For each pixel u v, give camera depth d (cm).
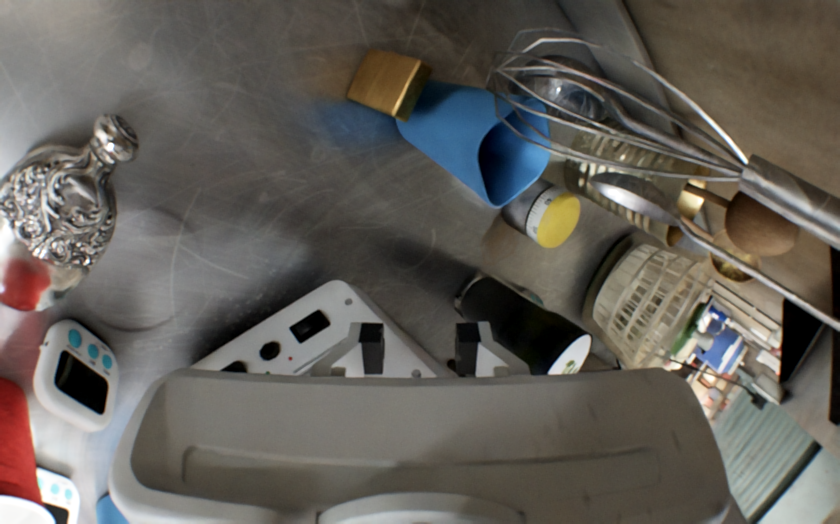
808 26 19.3
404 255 41.2
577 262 65.4
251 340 30.8
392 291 42.7
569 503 10.6
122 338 27.1
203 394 14.2
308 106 28.1
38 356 22.7
